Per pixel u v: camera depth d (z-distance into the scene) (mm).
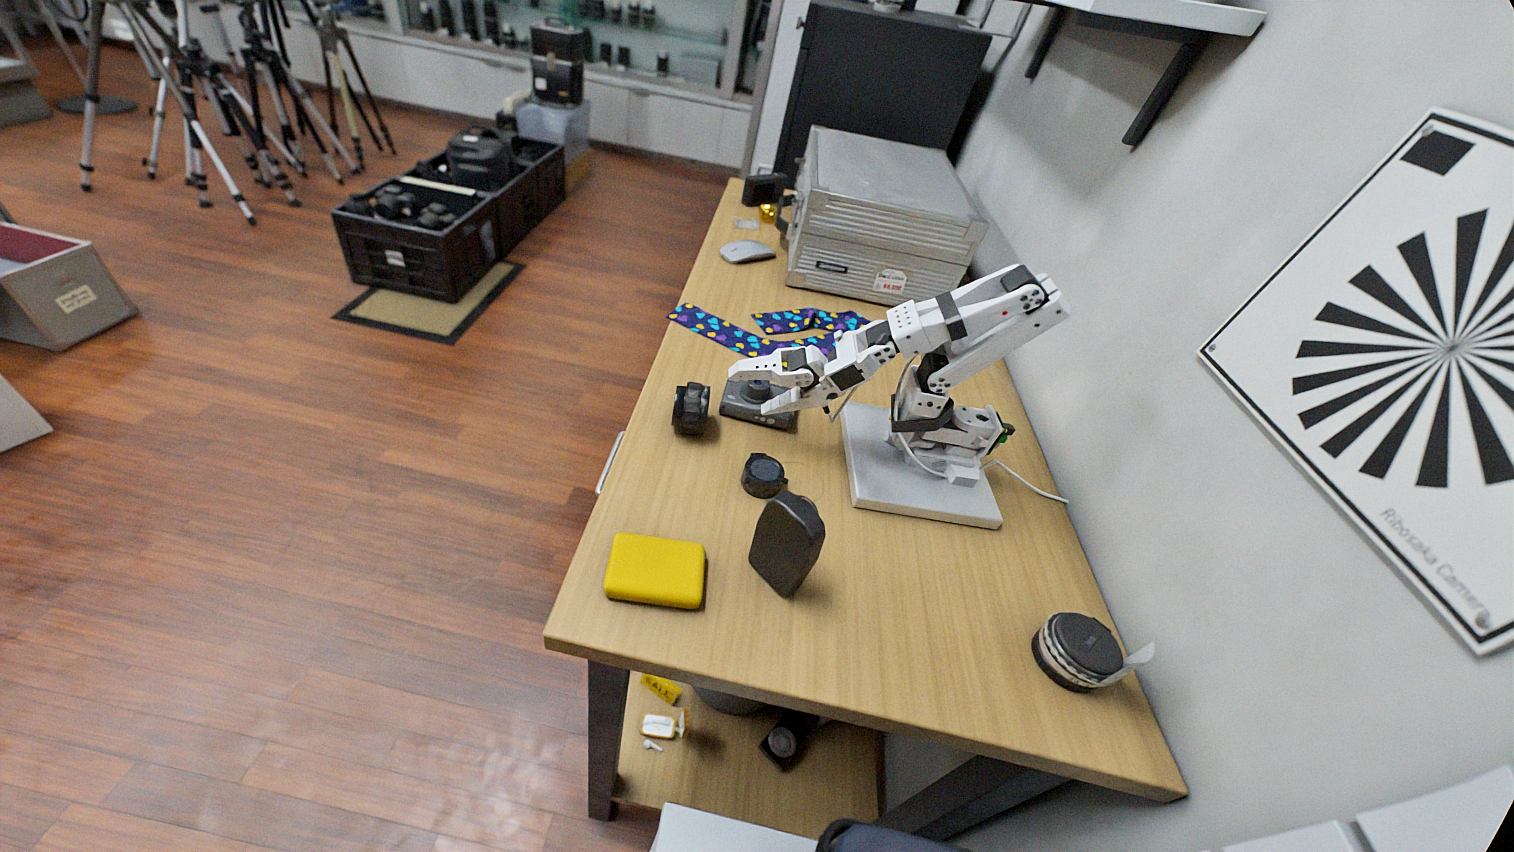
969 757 750
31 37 3781
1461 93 376
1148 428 568
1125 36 774
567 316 2211
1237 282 506
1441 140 376
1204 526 483
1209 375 512
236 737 1034
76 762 981
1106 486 609
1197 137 596
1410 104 406
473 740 1079
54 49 3672
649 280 2513
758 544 515
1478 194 349
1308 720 380
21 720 1015
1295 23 515
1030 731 458
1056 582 577
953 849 389
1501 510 308
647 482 603
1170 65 640
